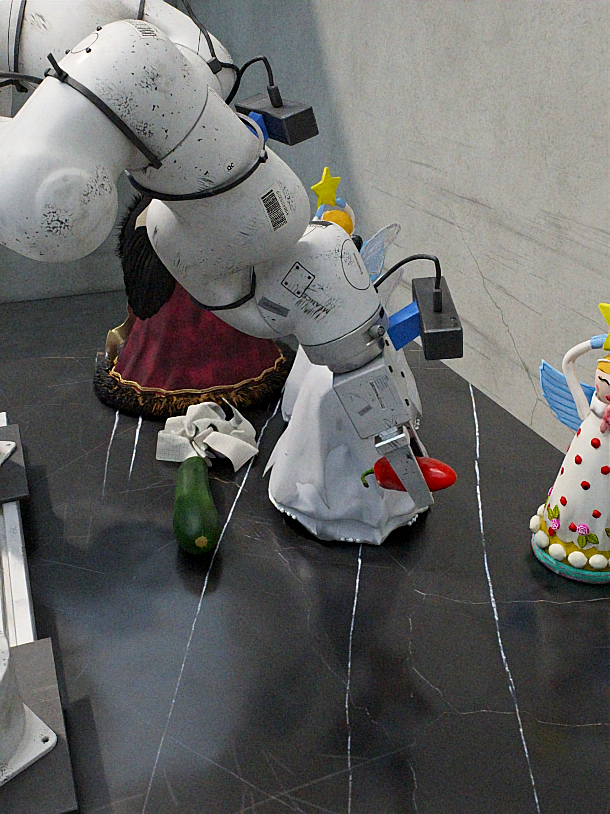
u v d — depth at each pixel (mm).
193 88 499
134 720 670
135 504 955
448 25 1477
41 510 944
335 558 863
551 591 813
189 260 595
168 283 1132
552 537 840
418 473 709
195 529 835
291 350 1306
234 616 783
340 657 734
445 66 1510
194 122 502
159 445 1036
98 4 671
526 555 866
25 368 1305
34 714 611
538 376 1382
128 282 1097
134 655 736
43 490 983
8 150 461
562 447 1348
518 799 602
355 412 683
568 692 695
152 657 734
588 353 1245
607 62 1105
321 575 838
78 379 1267
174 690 699
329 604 798
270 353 1228
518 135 1327
